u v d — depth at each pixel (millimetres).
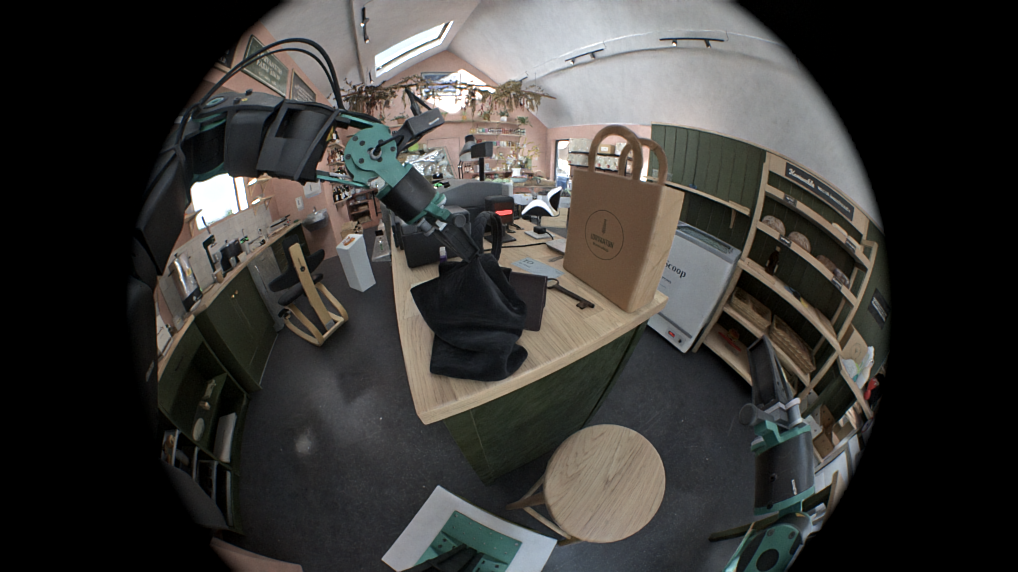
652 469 345
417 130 177
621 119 3382
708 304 1118
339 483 685
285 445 732
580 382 521
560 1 869
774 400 65
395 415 1090
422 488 775
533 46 2246
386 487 742
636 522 253
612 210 376
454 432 356
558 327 388
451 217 202
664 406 1099
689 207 1469
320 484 637
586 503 312
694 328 1258
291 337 1519
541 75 3090
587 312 423
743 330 1233
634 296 394
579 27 1361
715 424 903
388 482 767
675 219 328
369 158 155
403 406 1145
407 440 976
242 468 414
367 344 1536
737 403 968
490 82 4034
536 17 1390
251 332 1032
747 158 749
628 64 1746
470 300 312
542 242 718
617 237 388
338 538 426
